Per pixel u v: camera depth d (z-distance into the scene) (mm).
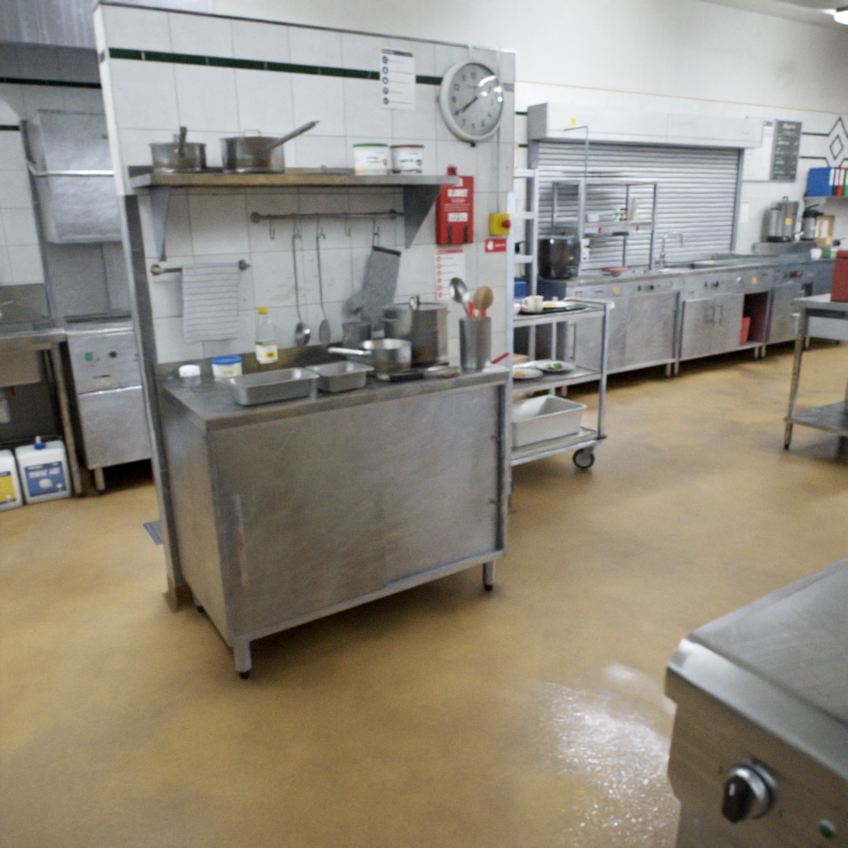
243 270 2550
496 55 2905
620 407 5307
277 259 2610
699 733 891
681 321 6038
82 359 3602
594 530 3288
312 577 2298
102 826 1736
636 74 6147
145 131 2283
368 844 1673
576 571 2919
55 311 4112
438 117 2829
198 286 2392
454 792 1818
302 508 2221
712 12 6464
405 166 2564
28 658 2413
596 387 5916
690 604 2656
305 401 2146
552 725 2048
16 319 4032
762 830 828
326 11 4622
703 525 3313
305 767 1912
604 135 5800
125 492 3867
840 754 723
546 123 5466
